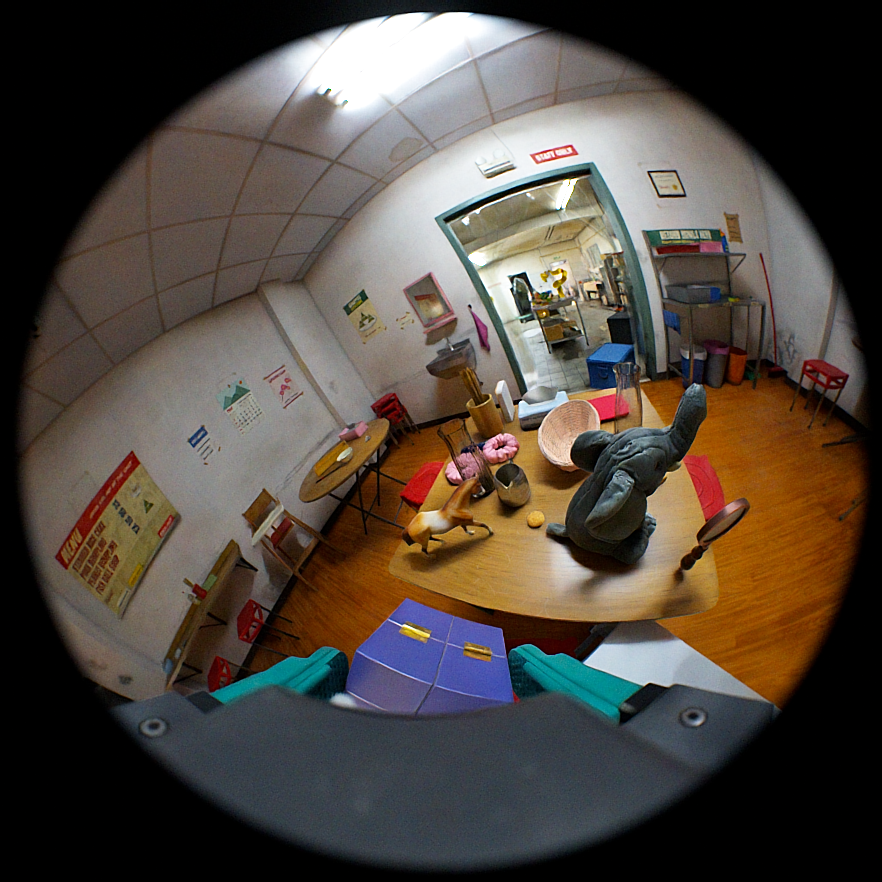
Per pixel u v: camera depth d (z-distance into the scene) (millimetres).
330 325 2346
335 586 1372
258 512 1369
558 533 333
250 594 1107
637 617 153
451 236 1284
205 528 946
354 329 2297
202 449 1046
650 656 112
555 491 437
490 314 1721
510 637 682
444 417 2766
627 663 131
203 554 852
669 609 124
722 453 547
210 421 1131
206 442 1087
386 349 2369
